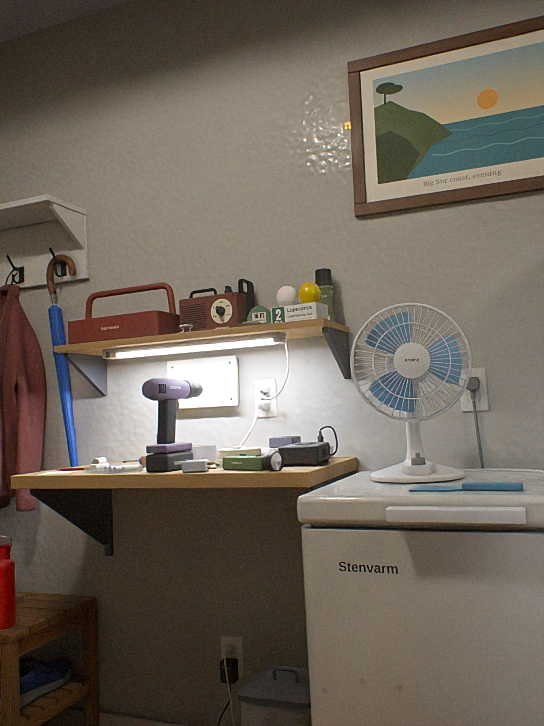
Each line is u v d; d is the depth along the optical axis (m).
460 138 1.819
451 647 1.200
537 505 1.156
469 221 1.807
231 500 2.026
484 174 1.789
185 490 2.088
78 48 2.354
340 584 1.284
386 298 1.881
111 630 2.160
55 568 2.258
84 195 2.306
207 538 2.049
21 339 2.249
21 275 2.364
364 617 1.262
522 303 1.743
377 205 1.888
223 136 2.111
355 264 1.921
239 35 2.111
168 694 2.068
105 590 2.177
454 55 1.839
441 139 1.839
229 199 2.090
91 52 2.331
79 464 2.247
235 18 2.120
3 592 1.865
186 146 2.161
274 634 1.948
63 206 2.182
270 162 2.044
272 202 2.033
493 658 1.172
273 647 1.947
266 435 1.995
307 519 1.313
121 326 1.956
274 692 1.544
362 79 1.936
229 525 2.023
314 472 1.539
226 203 2.093
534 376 1.721
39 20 2.368
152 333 1.910
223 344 1.859
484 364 1.770
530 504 1.160
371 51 1.942
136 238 2.214
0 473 2.194
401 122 1.884
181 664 2.057
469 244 1.803
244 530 2.004
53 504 1.945
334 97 1.977
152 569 2.116
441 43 1.846
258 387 2.009
